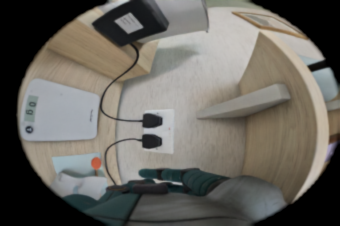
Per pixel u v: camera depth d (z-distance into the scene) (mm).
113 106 284
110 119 271
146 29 96
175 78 283
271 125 94
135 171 254
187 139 234
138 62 203
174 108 262
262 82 105
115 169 243
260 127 125
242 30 256
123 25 77
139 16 65
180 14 86
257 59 95
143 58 219
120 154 284
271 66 72
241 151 190
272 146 86
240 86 206
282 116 72
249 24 251
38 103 70
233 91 226
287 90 59
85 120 178
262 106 93
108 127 260
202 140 223
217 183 50
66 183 74
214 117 208
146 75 323
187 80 270
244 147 190
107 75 239
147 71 244
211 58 265
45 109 86
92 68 186
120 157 282
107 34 88
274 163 71
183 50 307
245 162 165
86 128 179
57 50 71
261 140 117
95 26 60
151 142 223
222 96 232
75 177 112
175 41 338
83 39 80
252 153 142
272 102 74
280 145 70
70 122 141
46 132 84
